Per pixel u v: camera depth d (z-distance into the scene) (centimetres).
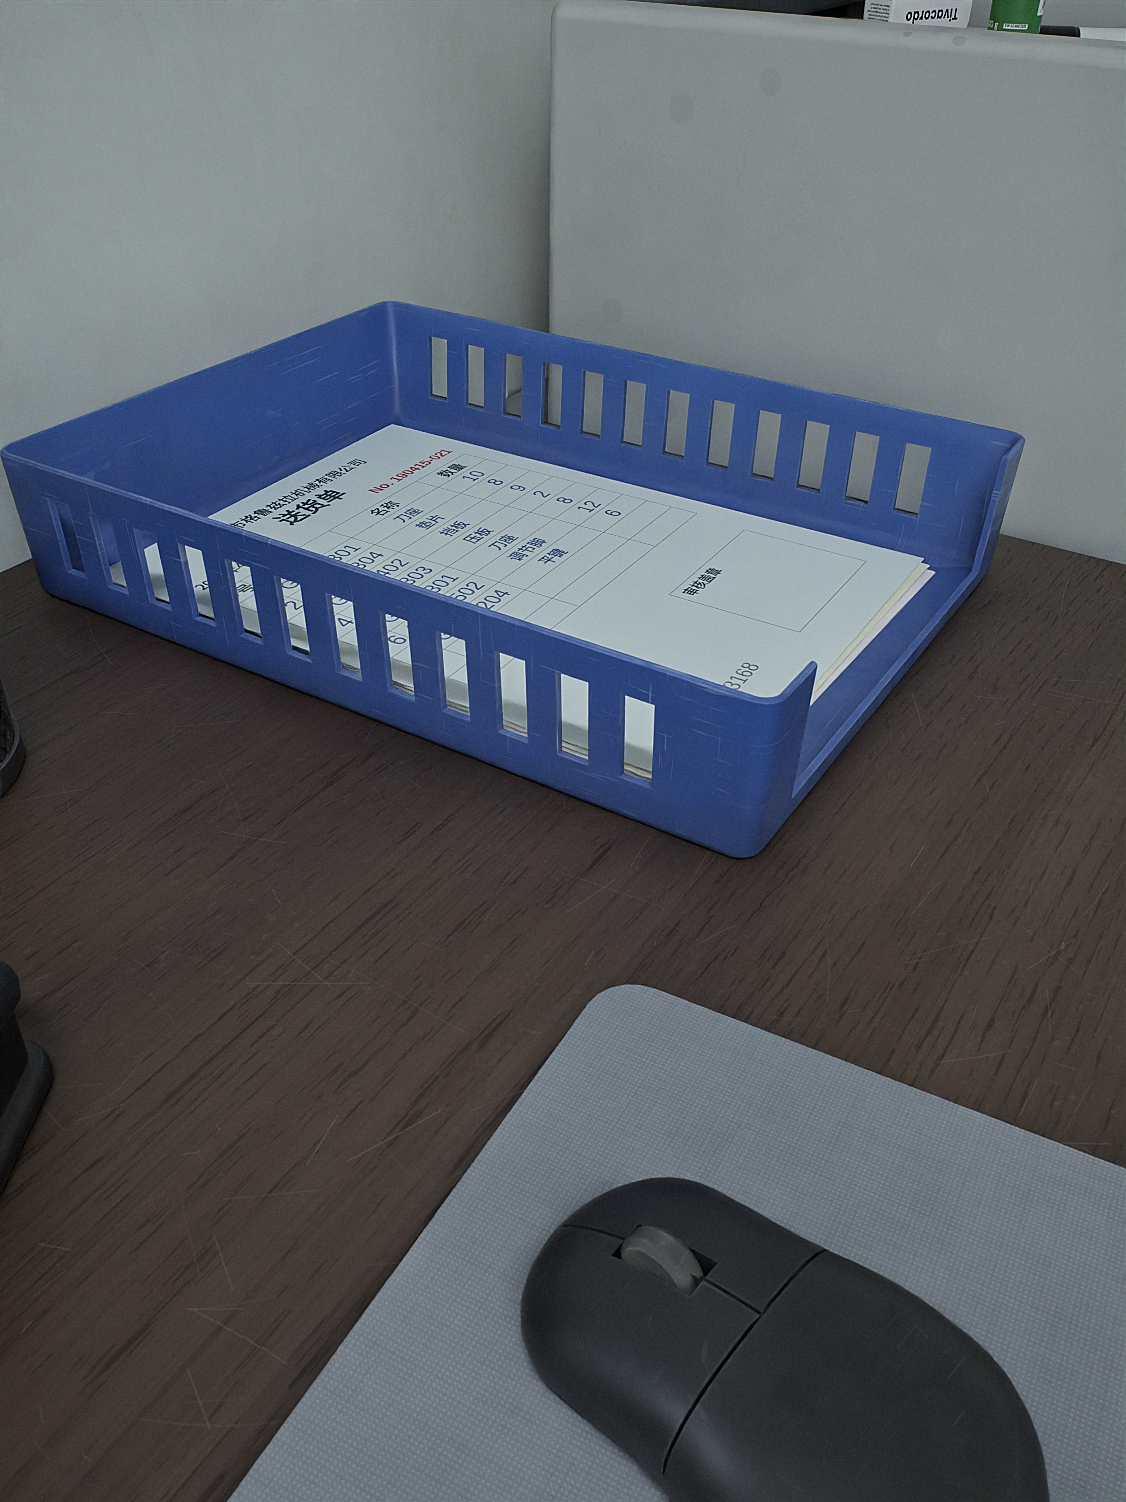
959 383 66.3
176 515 49.1
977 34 59.2
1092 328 61.7
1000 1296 29.9
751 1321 25.4
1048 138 58.9
